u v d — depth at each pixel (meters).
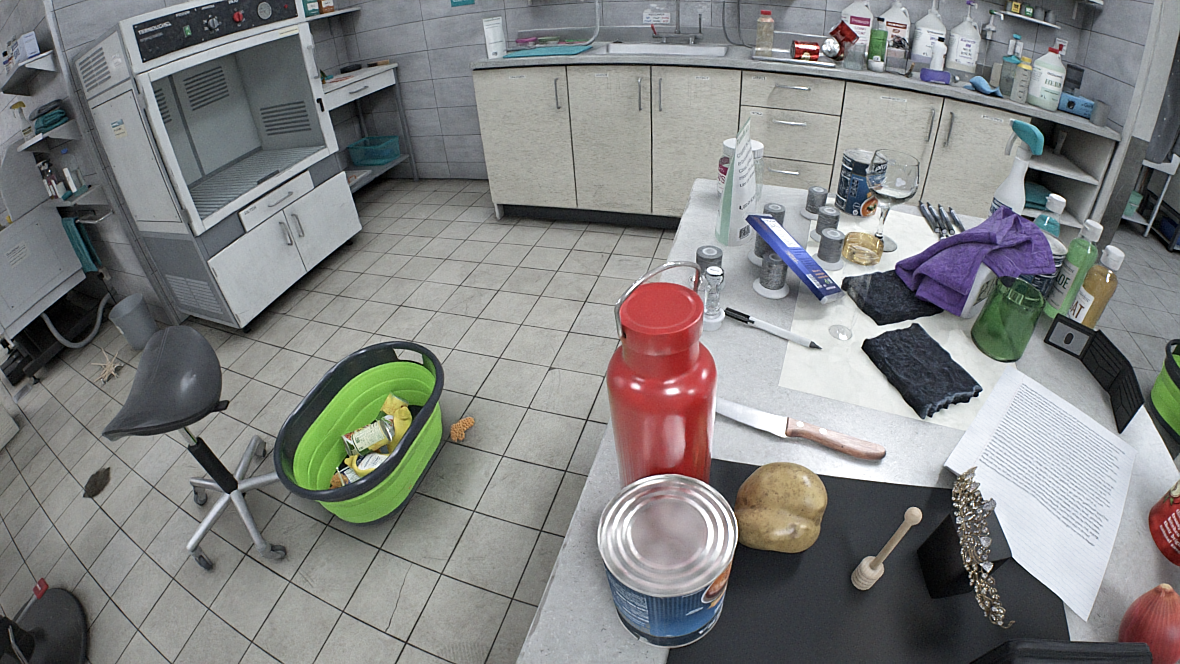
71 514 1.119
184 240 1.649
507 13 2.534
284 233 2.075
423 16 2.649
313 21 2.557
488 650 0.971
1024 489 0.380
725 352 0.584
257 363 1.817
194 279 1.805
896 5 1.835
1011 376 0.508
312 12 2.412
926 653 0.282
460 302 2.100
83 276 1.980
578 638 0.329
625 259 2.319
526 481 1.363
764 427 0.481
